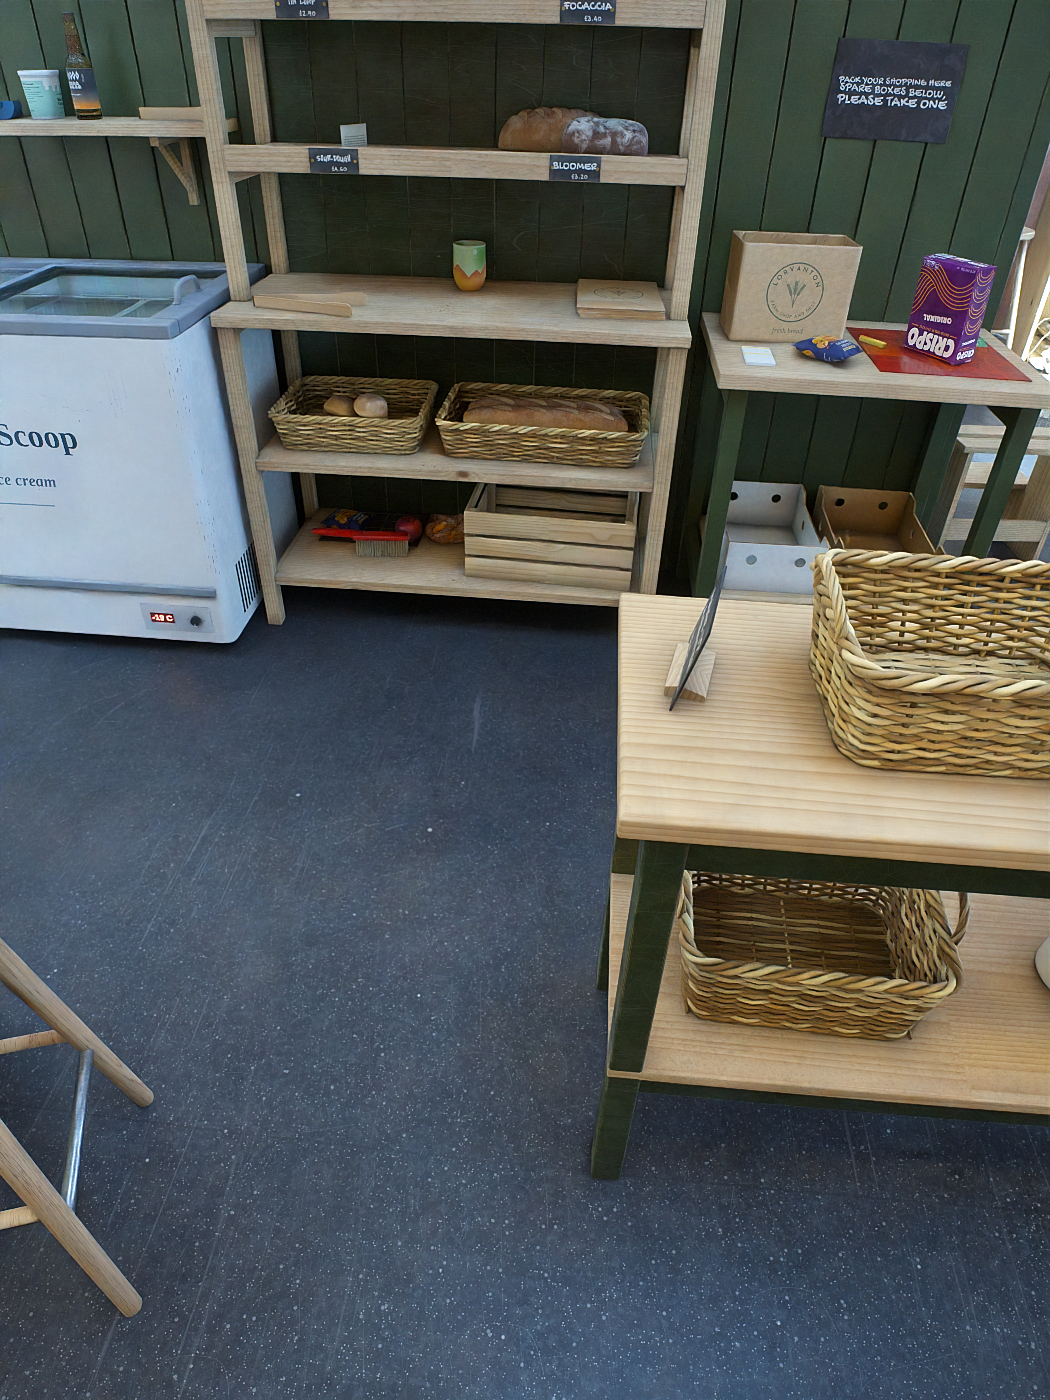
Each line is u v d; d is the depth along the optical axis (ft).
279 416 7.256
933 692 2.616
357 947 5.421
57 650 7.898
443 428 7.239
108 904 5.634
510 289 7.364
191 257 7.818
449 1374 3.674
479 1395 3.616
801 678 3.303
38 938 5.407
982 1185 4.336
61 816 6.248
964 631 3.327
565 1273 3.998
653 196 7.139
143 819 6.246
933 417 7.985
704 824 2.689
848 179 6.983
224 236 6.597
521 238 7.427
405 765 6.769
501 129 6.948
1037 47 6.328
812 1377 3.683
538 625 8.394
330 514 8.819
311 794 6.491
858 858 2.847
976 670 3.319
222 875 5.853
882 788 2.826
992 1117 3.735
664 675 3.298
